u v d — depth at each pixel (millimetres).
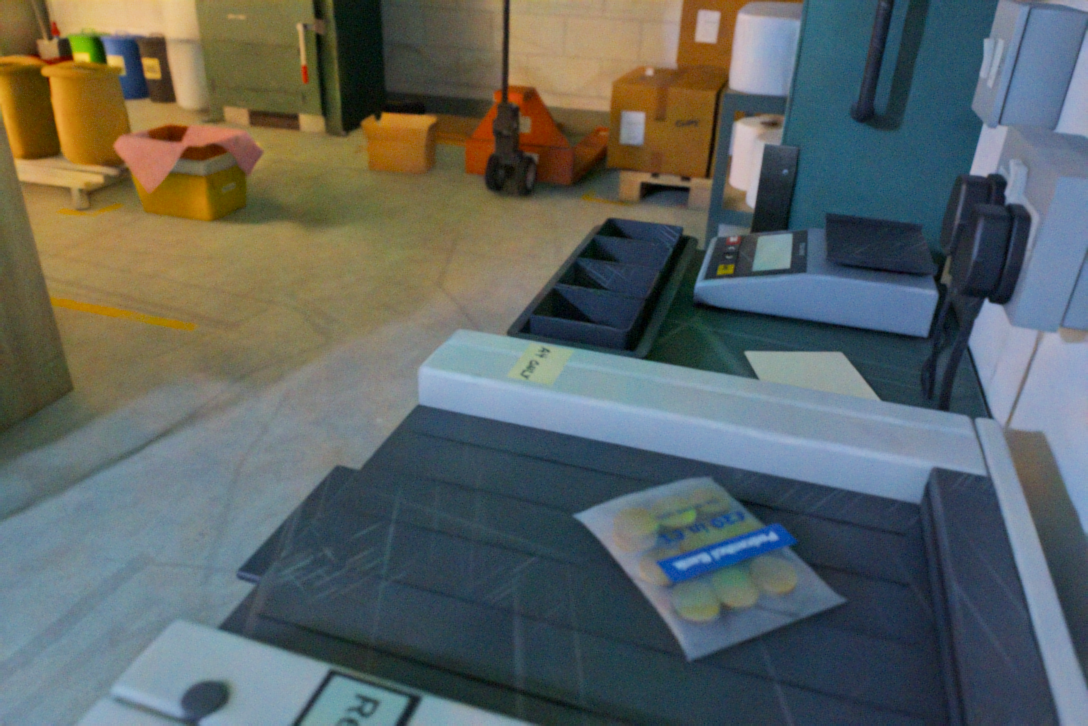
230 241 3215
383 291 2822
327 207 3630
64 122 3561
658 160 3723
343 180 4015
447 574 391
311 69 4695
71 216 3430
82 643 1419
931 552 405
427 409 523
